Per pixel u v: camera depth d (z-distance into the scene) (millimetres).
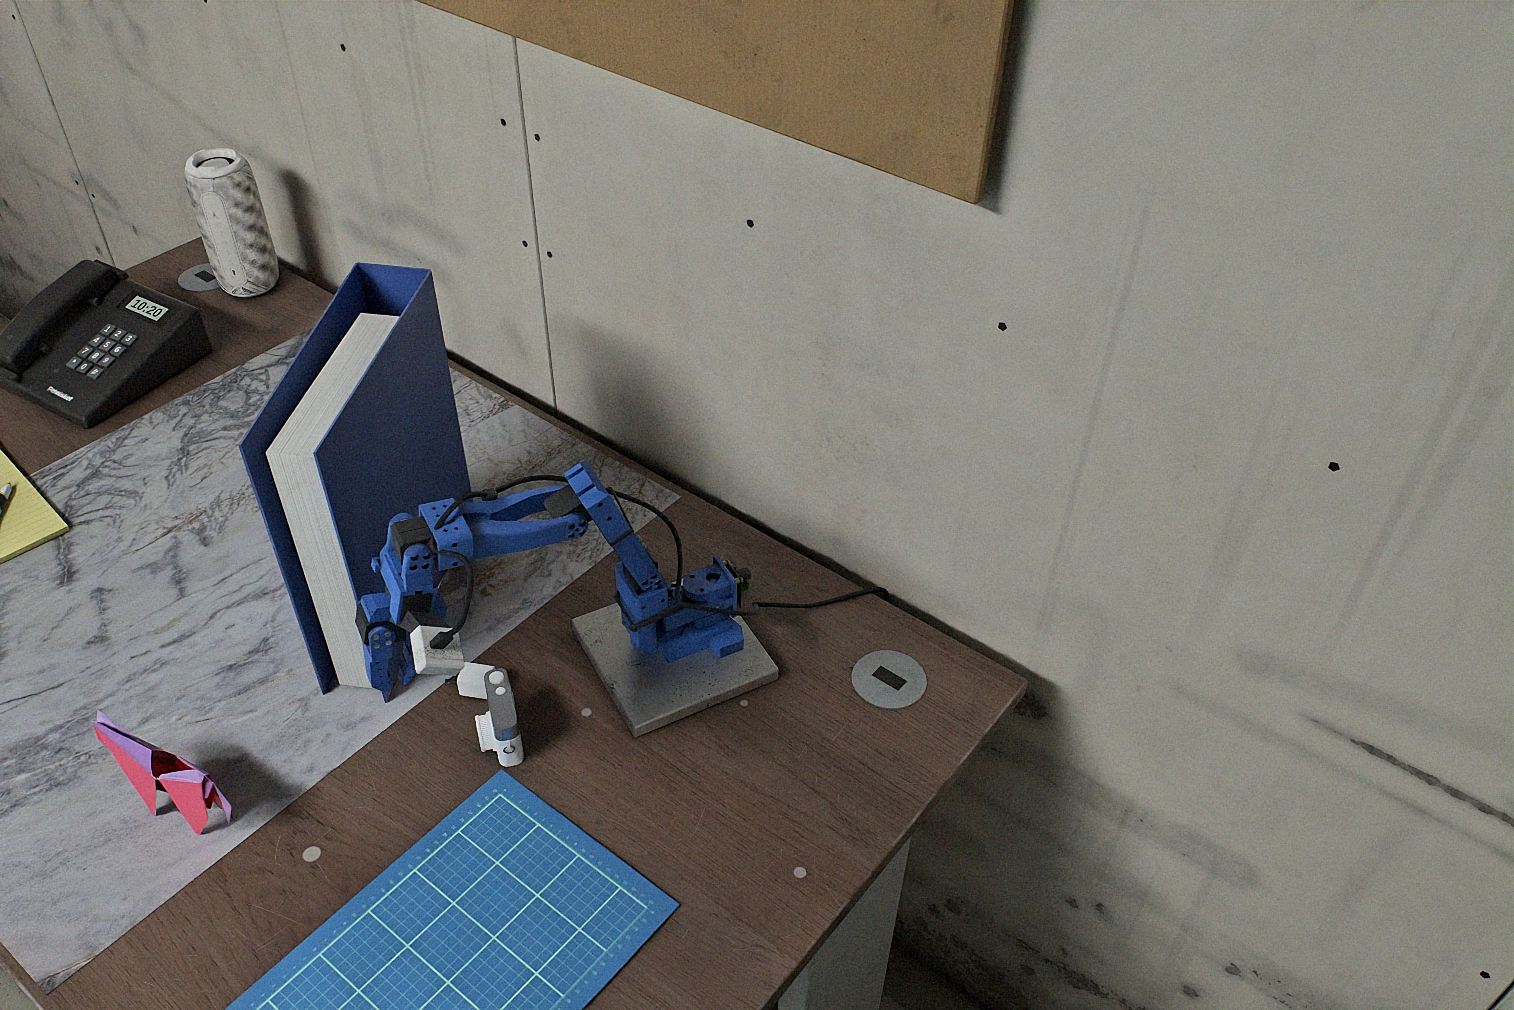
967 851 1570
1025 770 1408
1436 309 852
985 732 1195
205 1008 981
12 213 2564
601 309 1456
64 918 1035
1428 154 804
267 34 1602
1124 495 1110
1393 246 848
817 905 1055
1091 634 1228
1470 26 751
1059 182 985
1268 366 954
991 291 1084
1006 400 1138
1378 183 833
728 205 1233
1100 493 1126
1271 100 848
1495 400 859
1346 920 1213
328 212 1744
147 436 1508
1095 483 1123
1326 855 1184
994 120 968
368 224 1692
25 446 1491
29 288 2751
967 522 1255
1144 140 921
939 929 1716
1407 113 799
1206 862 1297
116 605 1300
